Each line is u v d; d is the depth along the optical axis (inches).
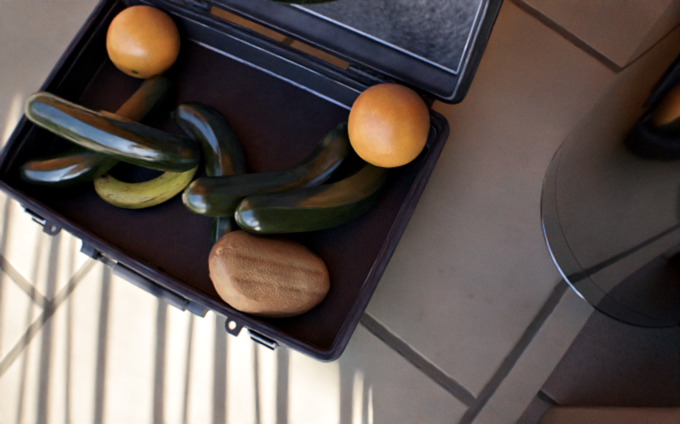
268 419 30.73
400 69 31.39
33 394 31.14
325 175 31.95
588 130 26.66
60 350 31.76
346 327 28.76
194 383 31.26
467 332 31.74
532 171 34.00
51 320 32.19
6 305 32.43
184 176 32.76
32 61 36.42
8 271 32.94
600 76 35.50
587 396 30.72
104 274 32.84
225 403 30.97
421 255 32.86
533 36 36.25
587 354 31.29
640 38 36.17
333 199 30.36
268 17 32.39
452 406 30.76
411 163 33.85
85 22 33.45
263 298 28.69
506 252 32.82
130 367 31.50
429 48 30.68
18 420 30.77
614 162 23.35
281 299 29.13
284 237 30.60
